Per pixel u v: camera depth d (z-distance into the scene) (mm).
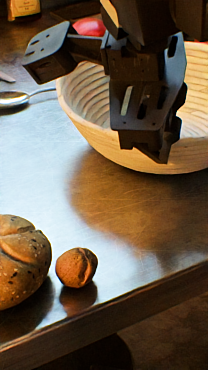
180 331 1454
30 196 692
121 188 701
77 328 556
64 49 547
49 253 565
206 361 1381
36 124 825
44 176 724
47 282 580
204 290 622
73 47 556
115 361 1187
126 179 715
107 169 733
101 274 587
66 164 744
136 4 399
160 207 670
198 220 650
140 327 1466
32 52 571
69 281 557
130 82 561
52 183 712
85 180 715
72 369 1253
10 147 778
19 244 548
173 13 406
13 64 984
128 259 603
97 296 564
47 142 786
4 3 1145
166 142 588
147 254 609
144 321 1481
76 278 553
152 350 1410
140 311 589
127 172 727
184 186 701
